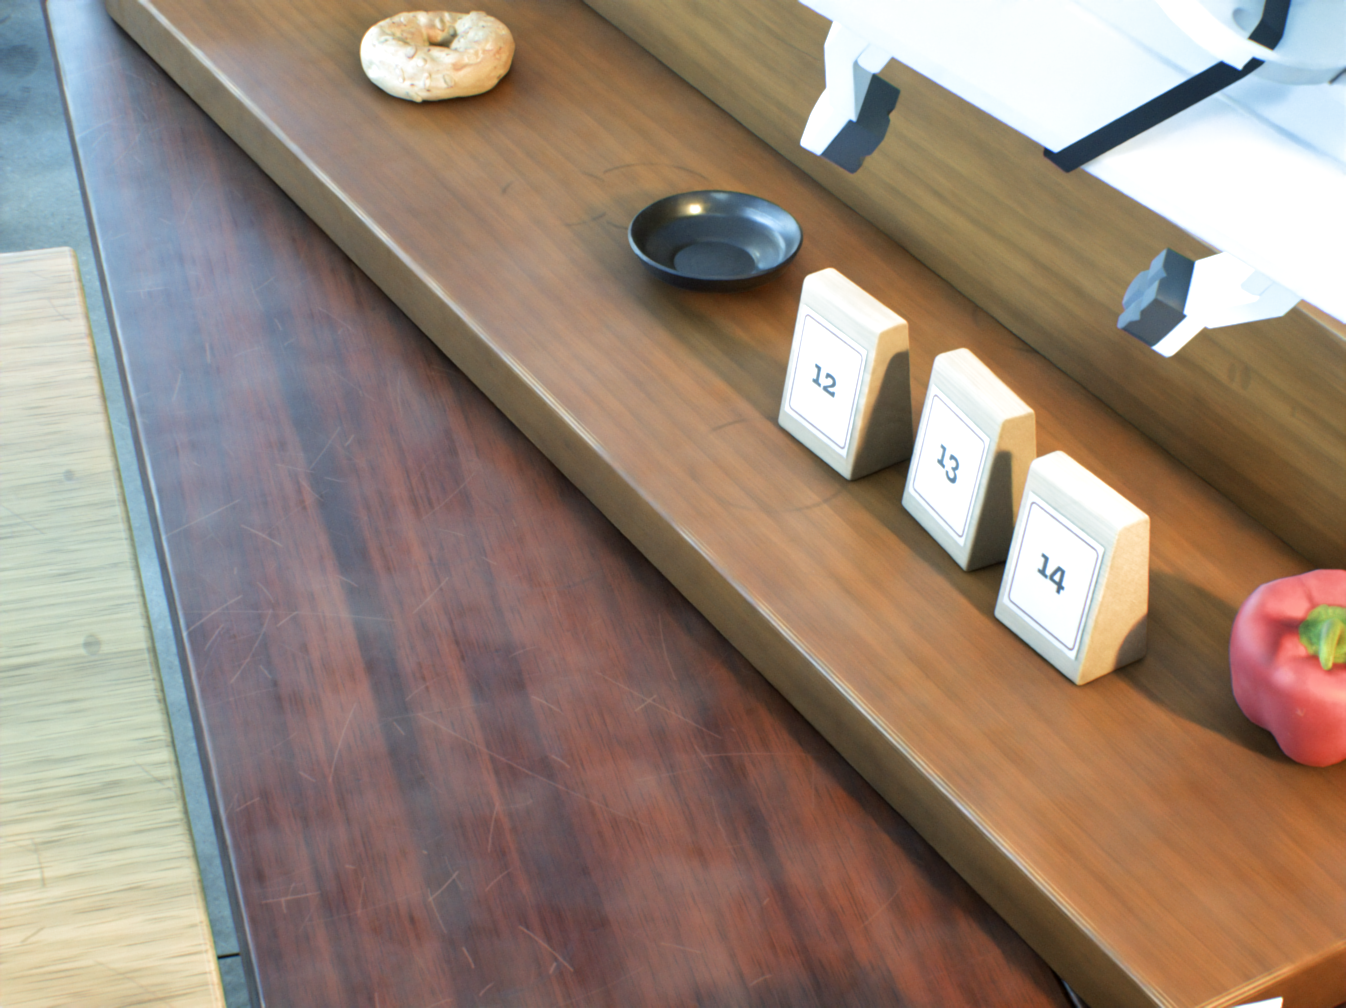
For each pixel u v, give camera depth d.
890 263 1.502
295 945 1.124
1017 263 1.424
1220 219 0.616
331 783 1.204
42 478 0.803
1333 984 1.097
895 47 0.604
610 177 1.571
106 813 0.687
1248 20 0.567
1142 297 0.666
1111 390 1.386
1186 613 1.255
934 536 1.293
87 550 0.775
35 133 3.854
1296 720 1.135
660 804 1.199
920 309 1.464
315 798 1.196
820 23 1.519
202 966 0.645
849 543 1.292
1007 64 0.599
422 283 1.480
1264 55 0.562
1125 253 1.342
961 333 1.445
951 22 0.594
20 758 0.703
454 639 1.288
